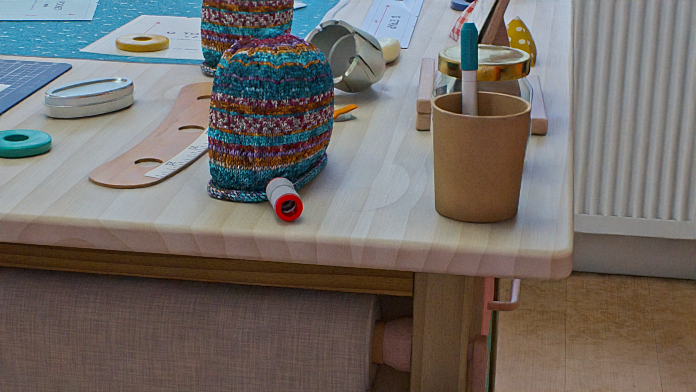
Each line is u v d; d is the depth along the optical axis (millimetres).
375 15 1812
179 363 1251
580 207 3351
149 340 1248
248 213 1096
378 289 1195
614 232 3357
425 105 1313
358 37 1391
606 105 3272
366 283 1195
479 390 1252
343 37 1446
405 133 1313
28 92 1412
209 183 1139
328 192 1147
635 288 3396
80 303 1258
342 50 1446
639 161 3297
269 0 1499
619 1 3195
